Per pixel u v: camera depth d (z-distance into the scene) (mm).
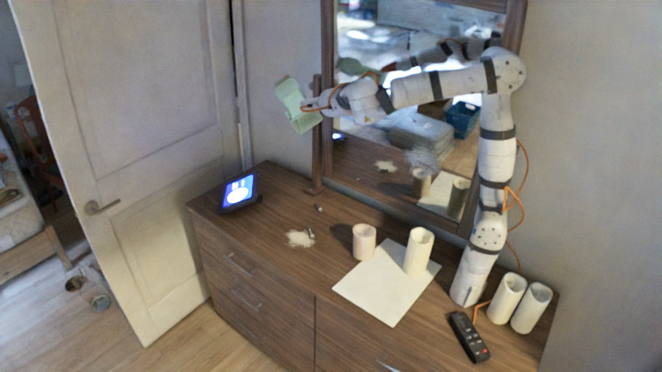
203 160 1713
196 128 1621
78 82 1078
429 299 1075
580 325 1075
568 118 872
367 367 1131
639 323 921
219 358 1759
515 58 670
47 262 2210
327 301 1080
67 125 1091
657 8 623
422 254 1088
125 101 1264
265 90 1605
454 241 1305
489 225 880
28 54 888
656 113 704
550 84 868
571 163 915
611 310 975
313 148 1451
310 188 1543
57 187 3019
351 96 778
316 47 1325
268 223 1369
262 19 1430
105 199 1324
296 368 1516
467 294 1017
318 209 1437
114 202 1304
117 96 1228
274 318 1407
